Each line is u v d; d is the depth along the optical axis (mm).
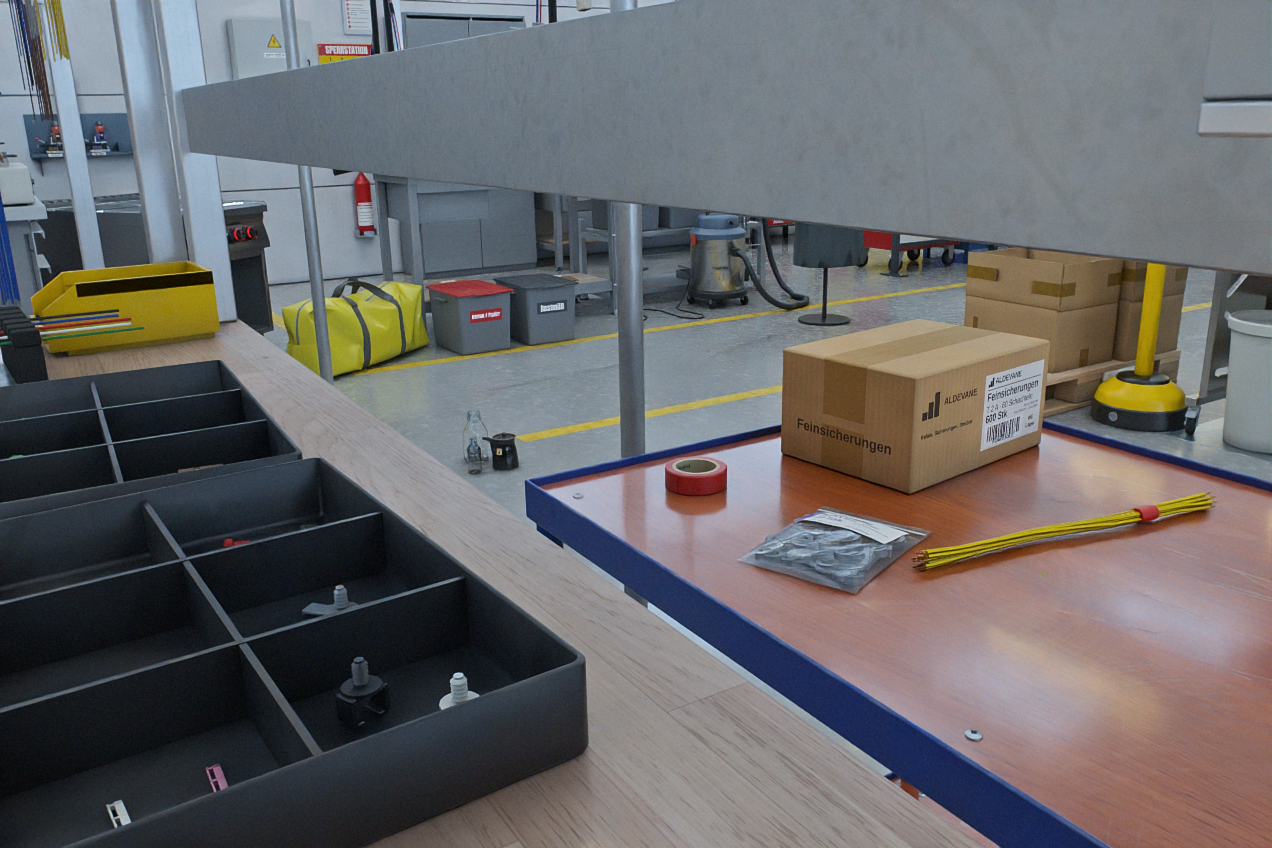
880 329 1083
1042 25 234
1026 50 238
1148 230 220
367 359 4719
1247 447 3403
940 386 912
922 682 620
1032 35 236
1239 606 706
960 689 612
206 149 1091
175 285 1116
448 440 3683
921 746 559
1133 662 638
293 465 604
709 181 350
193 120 1127
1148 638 666
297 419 833
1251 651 648
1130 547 803
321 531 517
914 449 908
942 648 658
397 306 4876
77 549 546
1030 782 526
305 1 6932
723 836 344
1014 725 575
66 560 544
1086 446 1043
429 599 449
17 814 357
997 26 244
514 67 458
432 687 431
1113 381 3740
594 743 396
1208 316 5573
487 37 476
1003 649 656
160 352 1086
